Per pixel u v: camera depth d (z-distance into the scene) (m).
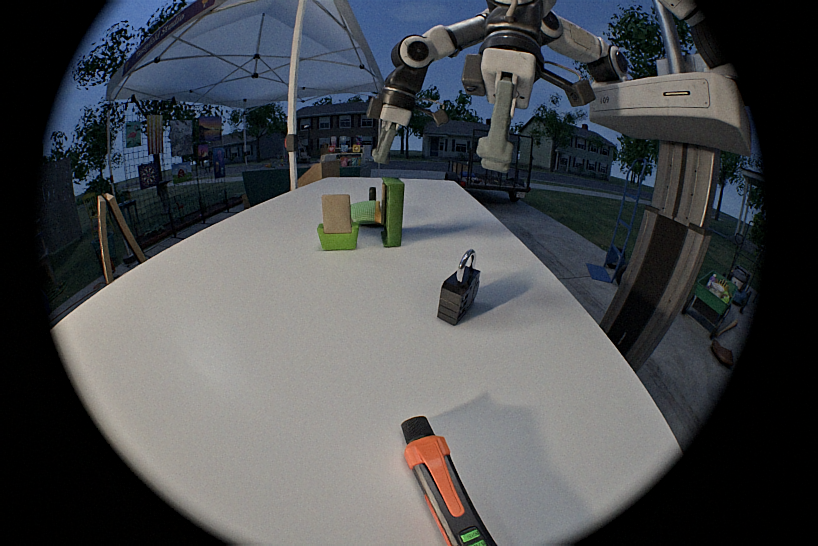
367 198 0.717
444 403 0.122
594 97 0.150
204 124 2.356
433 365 0.156
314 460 0.075
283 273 0.276
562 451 0.066
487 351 0.167
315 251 0.346
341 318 0.207
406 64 0.304
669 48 0.149
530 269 0.300
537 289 0.251
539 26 0.132
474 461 0.077
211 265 0.269
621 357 0.120
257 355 0.146
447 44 0.294
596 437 0.063
